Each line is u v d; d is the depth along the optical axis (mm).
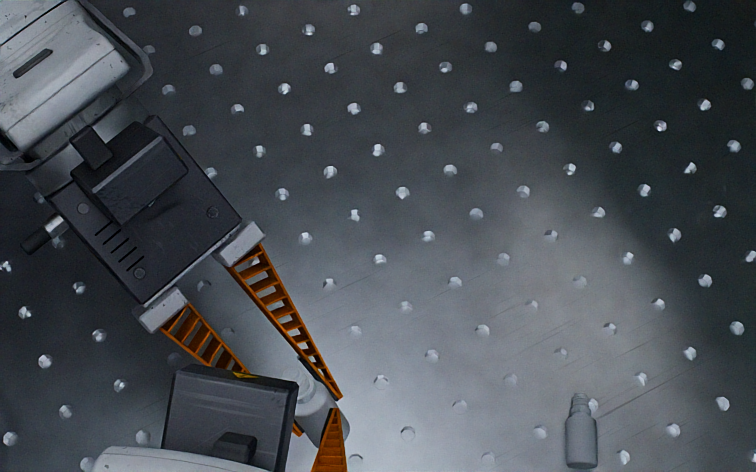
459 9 1033
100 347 904
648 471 864
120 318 914
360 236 943
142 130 490
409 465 866
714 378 893
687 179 964
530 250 937
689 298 920
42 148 525
